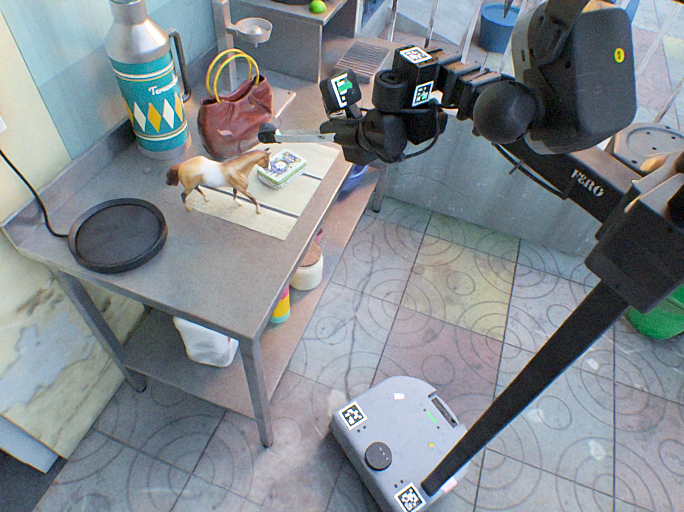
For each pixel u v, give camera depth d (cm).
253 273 87.7
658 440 147.9
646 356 167.5
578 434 147.5
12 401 104.3
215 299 83.5
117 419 140.0
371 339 163.9
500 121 34.7
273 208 98.6
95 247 86.9
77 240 87.7
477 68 59.4
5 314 94.8
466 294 179.3
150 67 89.0
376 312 171.2
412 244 193.5
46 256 86.7
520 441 144.8
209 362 127.5
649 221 39.1
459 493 134.0
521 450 143.0
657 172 45.0
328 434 142.0
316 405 147.5
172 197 98.7
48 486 127.0
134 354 130.5
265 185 102.9
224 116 99.7
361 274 181.7
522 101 34.4
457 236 198.3
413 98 60.3
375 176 185.7
